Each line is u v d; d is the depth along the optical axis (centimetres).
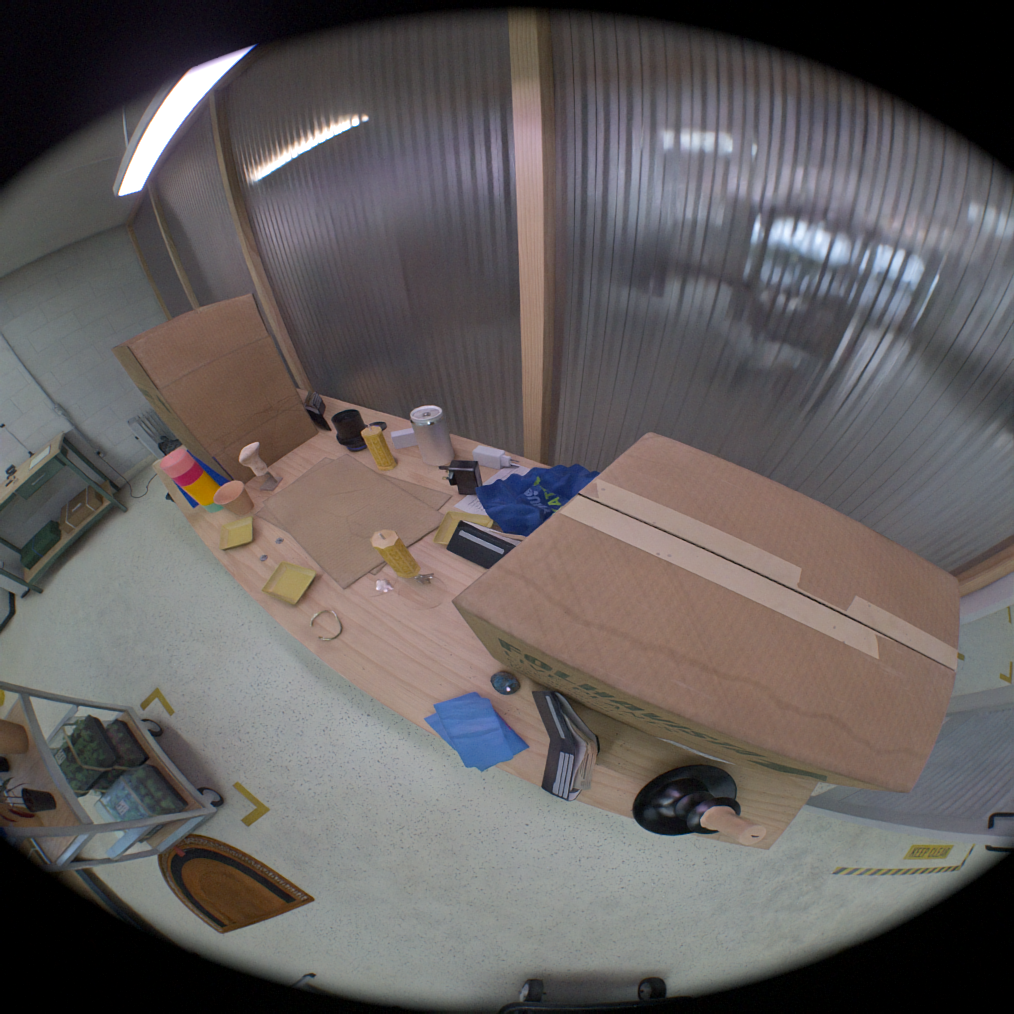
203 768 76.4
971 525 153.3
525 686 45.6
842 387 302.6
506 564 23.4
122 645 112.8
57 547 137.7
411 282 323.6
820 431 229.3
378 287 298.7
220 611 134.6
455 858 61.8
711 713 15.5
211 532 66.1
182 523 174.5
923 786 24.9
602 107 178.4
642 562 23.1
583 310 447.6
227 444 67.2
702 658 18.1
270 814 67.0
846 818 29.8
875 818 23.1
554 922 34.9
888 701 13.2
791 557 22.5
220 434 64.2
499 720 40.8
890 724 11.9
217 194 95.6
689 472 29.2
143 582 142.6
